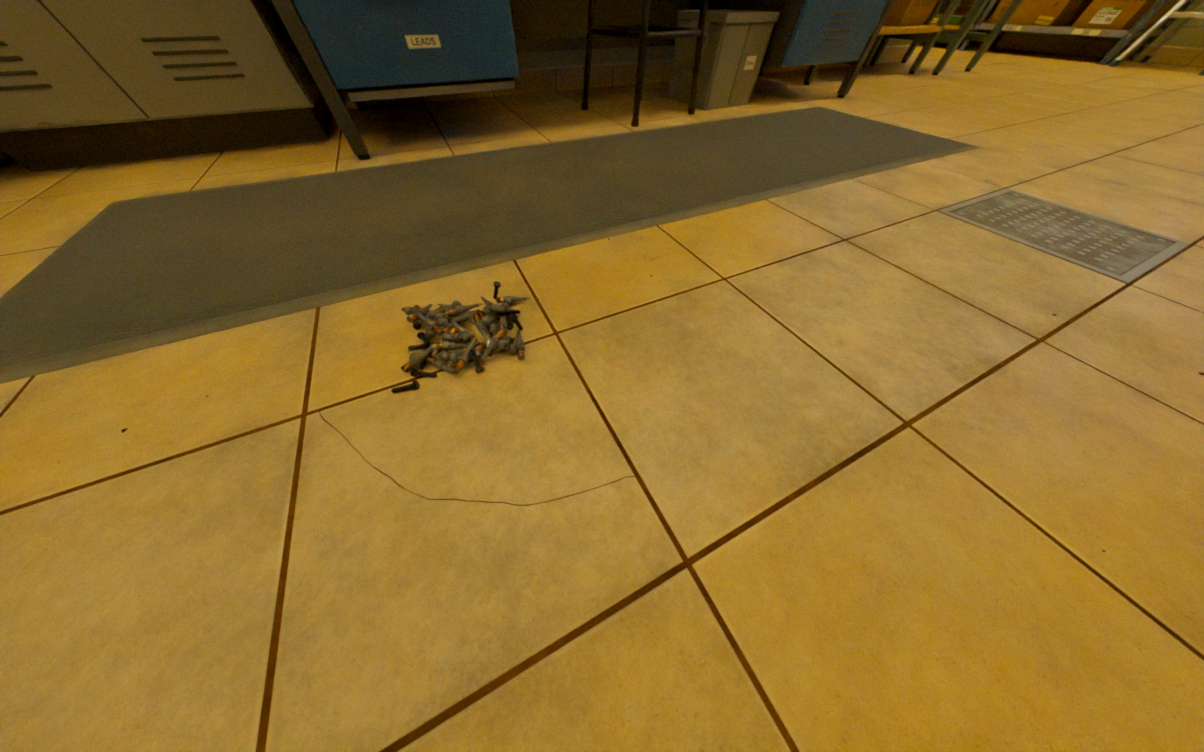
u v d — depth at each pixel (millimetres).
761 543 244
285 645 204
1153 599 223
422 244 521
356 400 326
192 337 382
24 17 568
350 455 287
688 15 1058
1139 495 269
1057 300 442
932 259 509
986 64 1997
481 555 237
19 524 248
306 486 269
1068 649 205
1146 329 405
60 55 608
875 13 1096
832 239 549
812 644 206
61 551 237
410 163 763
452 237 535
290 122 835
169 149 780
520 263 493
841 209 625
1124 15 1932
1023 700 190
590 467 282
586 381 345
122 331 383
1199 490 272
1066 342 389
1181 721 185
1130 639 209
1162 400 334
